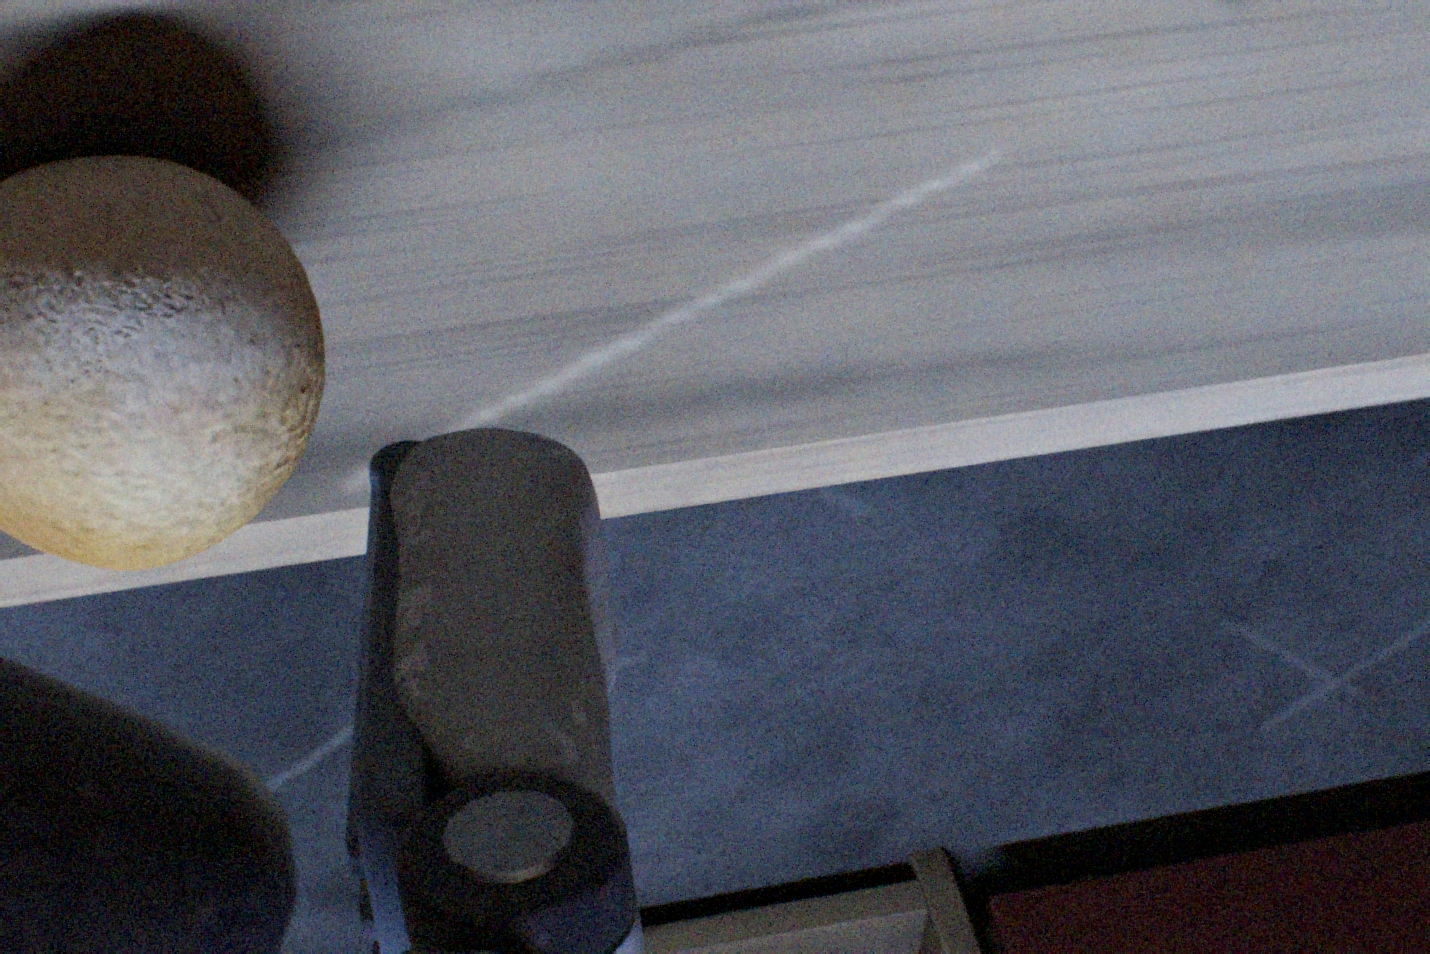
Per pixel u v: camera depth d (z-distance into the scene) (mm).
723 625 1860
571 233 279
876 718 1955
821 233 286
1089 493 1856
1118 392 310
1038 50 277
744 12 266
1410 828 2083
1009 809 2054
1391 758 2115
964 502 1835
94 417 242
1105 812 2081
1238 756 2073
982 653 1936
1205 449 1853
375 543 220
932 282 294
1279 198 297
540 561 217
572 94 268
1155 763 2056
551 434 295
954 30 273
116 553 249
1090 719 2007
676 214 280
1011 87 279
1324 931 2034
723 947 2013
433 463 224
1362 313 311
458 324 283
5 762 70
